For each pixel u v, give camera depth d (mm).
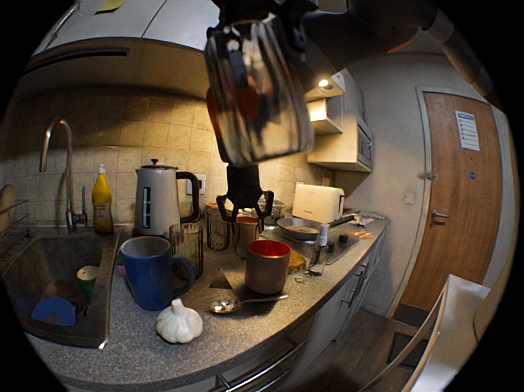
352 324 982
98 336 87
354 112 833
